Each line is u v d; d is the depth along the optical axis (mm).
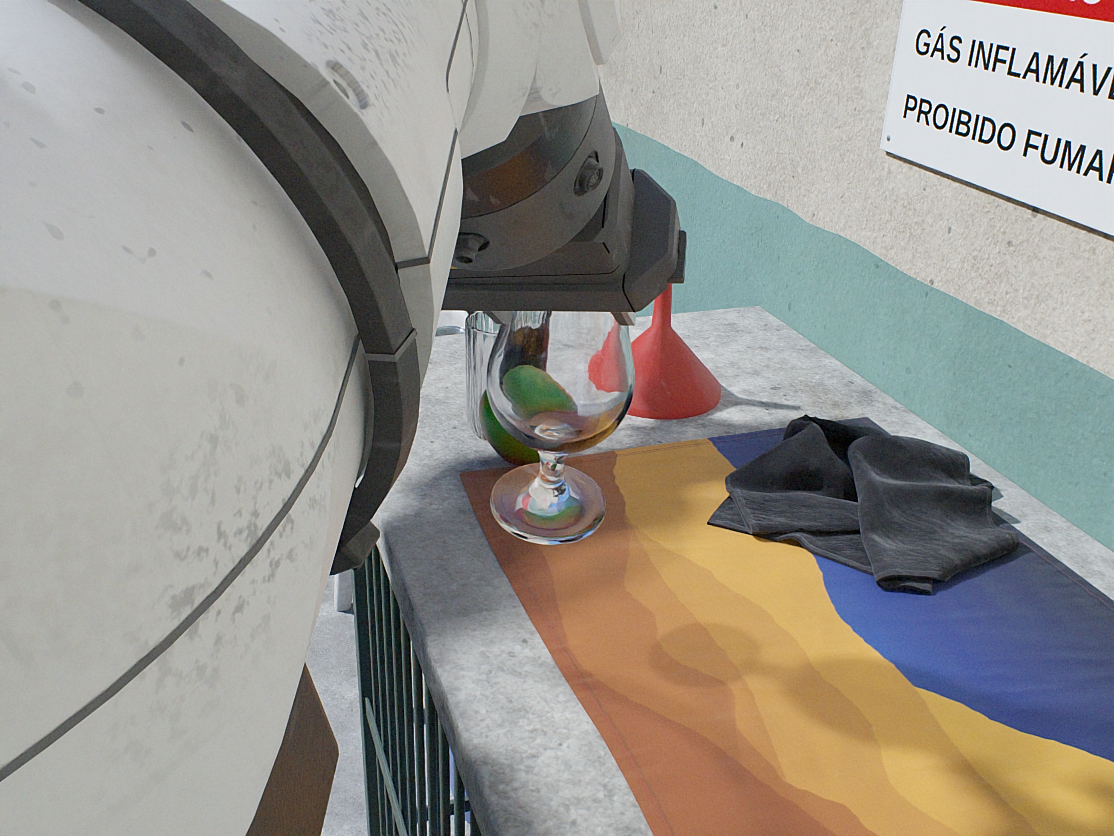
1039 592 743
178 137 88
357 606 1159
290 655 92
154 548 77
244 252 88
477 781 576
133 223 77
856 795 571
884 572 737
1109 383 782
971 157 880
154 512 77
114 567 75
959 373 935
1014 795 574
